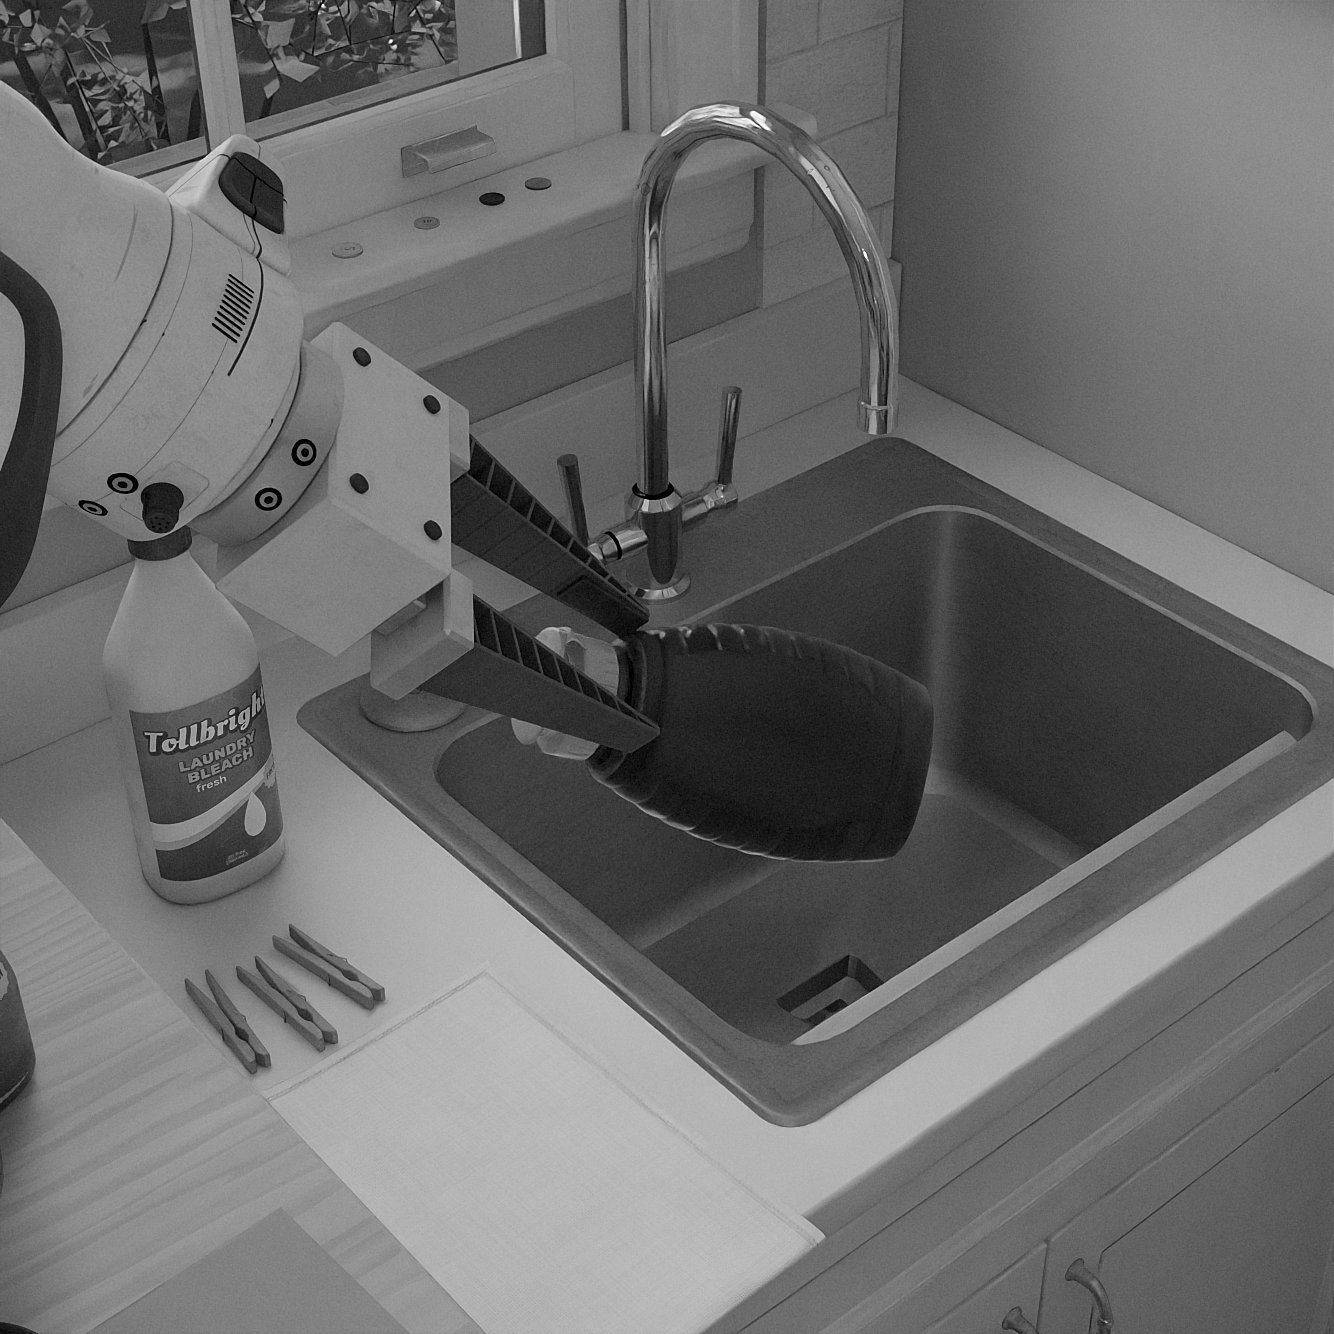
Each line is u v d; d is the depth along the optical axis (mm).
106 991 1151
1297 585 1653
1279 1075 1562
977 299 1818
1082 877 1453
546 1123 1231
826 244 1818
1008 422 1846
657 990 1316
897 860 1805
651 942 1725
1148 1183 1499
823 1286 1283
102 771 1495
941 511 1748
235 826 1364
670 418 1770
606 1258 1155
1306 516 1638
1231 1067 1501
